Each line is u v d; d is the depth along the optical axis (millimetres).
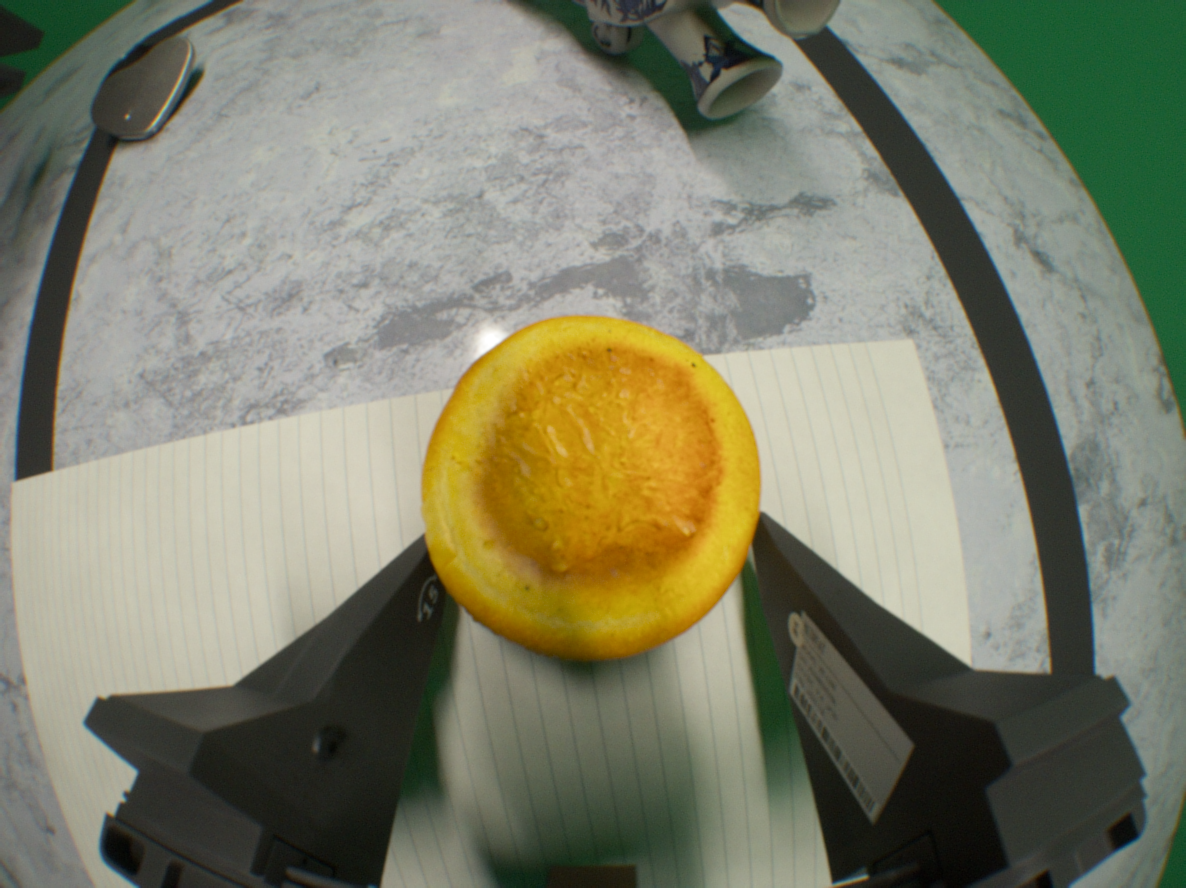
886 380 143
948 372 146
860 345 145
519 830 112
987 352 150
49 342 133
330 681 67
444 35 170
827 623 76
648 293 145
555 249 147
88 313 136
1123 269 175
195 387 133
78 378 131
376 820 74
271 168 151
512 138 156
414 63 165
